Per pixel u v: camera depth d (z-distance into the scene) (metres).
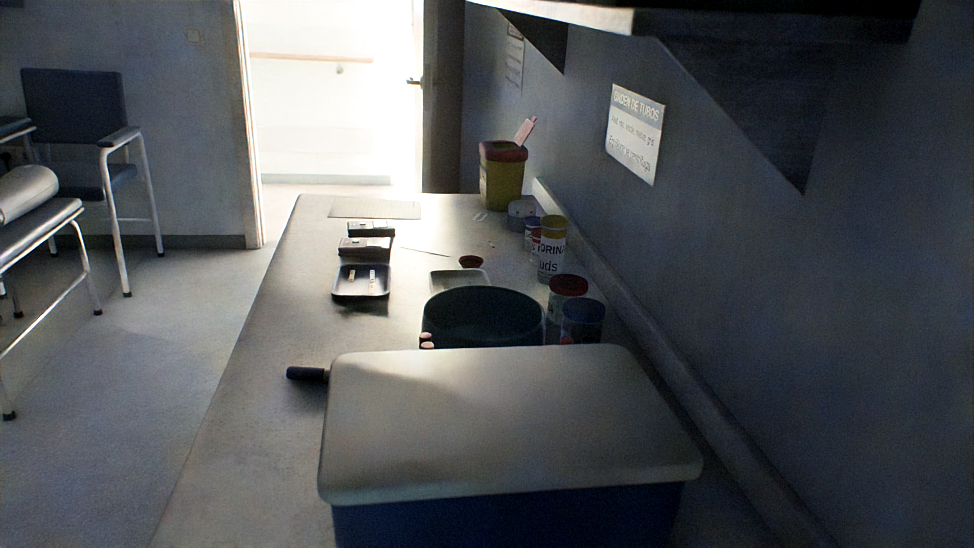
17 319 2.845
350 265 1.223
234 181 3.556
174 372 2.524
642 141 1.032
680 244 0.914
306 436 0.776
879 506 0.554
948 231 0.483
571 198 1.453
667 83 0.952
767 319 0.707
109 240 3.581
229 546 0.623
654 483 0.516
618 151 1.139
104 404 2.322
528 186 1.898
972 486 0.468
